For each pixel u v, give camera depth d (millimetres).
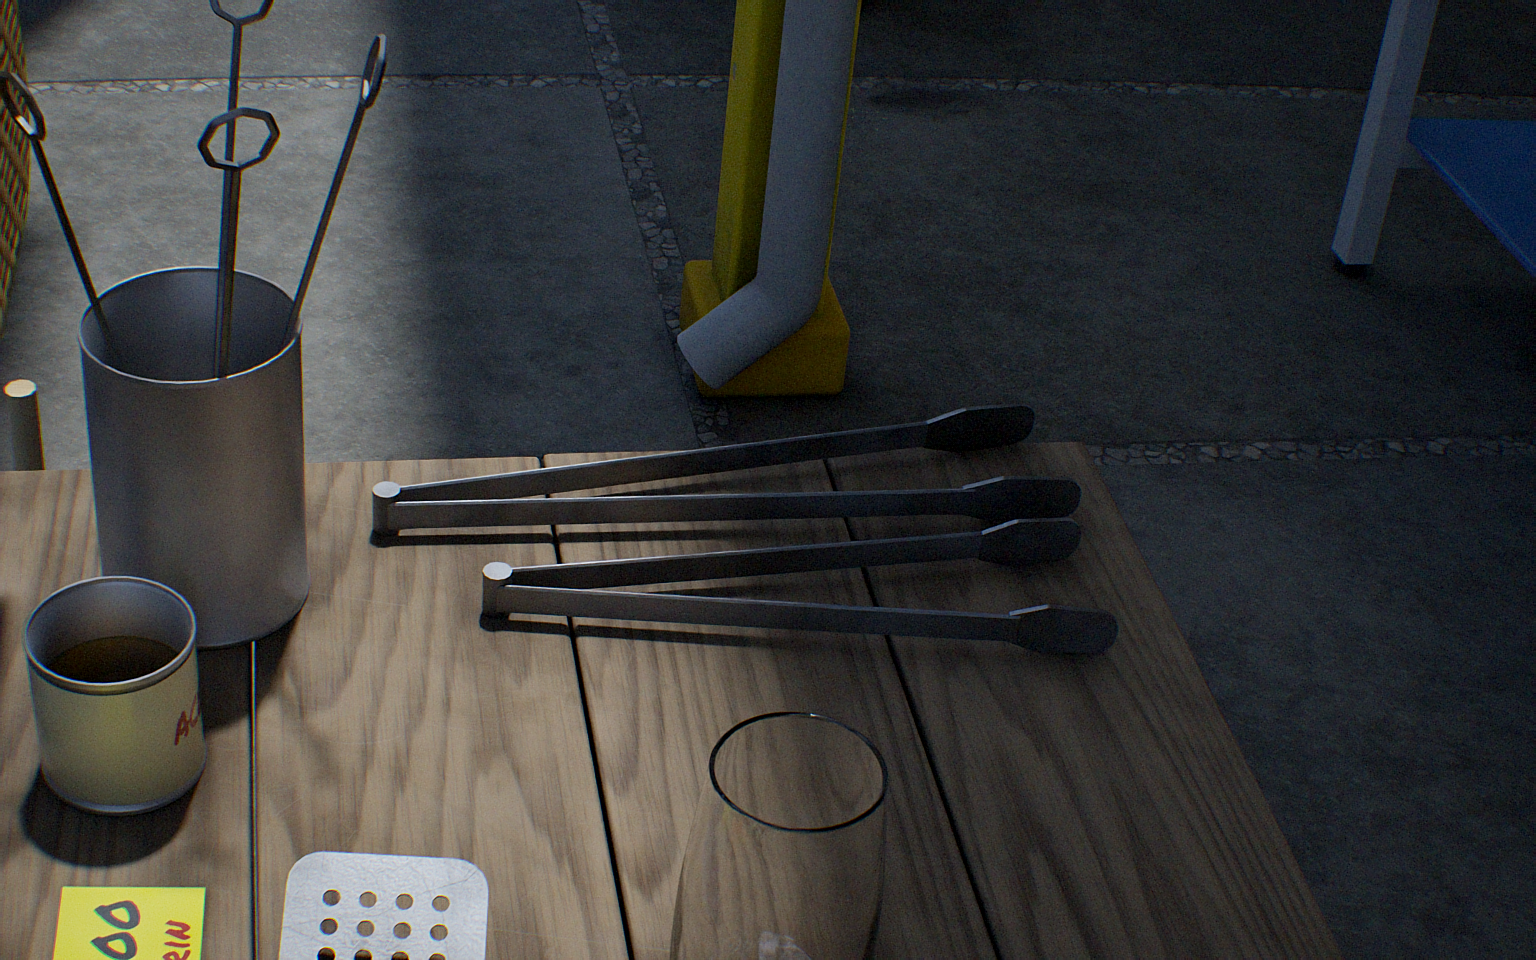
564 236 3023
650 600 1067
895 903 941
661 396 2718
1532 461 2783
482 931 865
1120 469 2678
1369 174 3044
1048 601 1124
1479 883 2133
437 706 1018
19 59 981
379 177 3119
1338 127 3566
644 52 3540
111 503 1000
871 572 1132
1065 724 1047
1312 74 3737
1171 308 3014
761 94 2519
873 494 1152
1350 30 3926
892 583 1125
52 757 931
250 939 890
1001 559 1142
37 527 1098
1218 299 3048
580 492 1165
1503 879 2140
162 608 957
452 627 1065
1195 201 3288
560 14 3638
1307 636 2440
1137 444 2732
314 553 1102
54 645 950
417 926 864
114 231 2936
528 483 1144
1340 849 2159
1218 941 937
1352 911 2089
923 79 3557
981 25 3759
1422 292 3127
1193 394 2836
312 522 1123
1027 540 1139
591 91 3405
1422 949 2052
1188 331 2967
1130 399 2811
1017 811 995
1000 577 1137
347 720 1004
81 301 2784
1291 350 2953
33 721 982
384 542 1115
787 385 2724
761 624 1076
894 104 3463
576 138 3268
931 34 3705
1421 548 2600
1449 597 2523
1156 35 3803
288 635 1049
